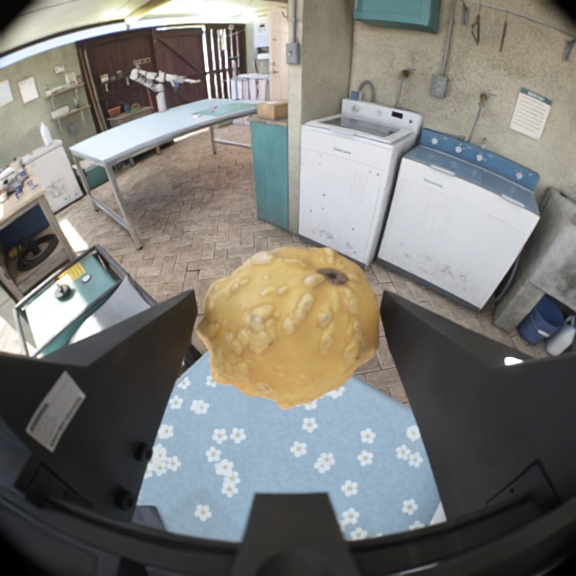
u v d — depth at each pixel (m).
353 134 1.225
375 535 0.238
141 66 2.888
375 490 0.280
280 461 0.311
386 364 1.338
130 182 2.970
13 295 0.957
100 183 2.994
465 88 1.172
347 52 1.394
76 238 2.152
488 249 1.249
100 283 0.930
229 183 2.757
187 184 2.789
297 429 0.342
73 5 1.118
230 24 3.330
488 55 0.942
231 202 2.470
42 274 1.046
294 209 1.925
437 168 1.171
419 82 1.324
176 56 3.230
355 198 1.487
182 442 0.321
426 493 0.269
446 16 0.919
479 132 1.295
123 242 2.066
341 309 0.076
